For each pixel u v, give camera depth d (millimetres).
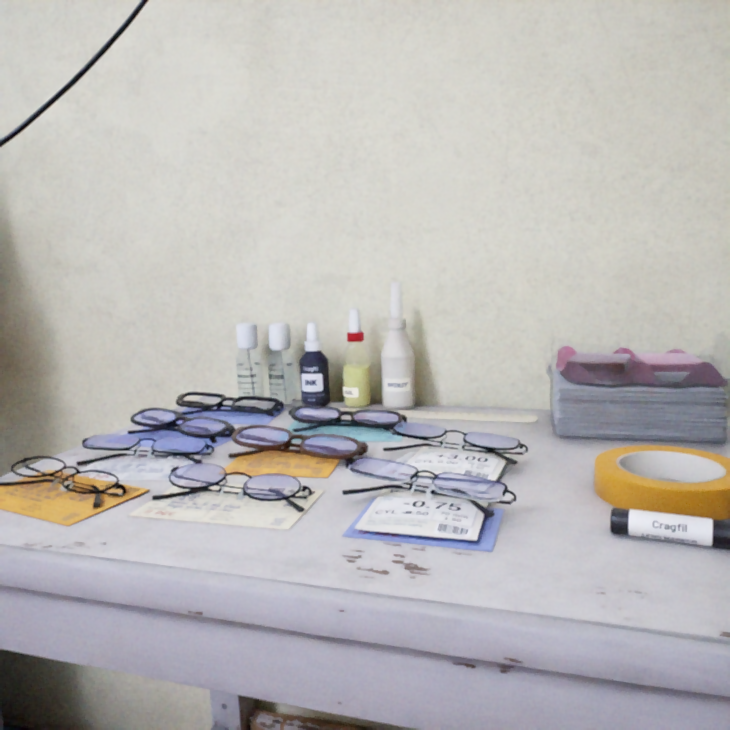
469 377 865
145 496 563
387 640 377
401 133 838
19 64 995
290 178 893
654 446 573
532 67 778
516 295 828
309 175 885
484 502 505
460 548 443
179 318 985
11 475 633
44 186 1018
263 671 419
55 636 469
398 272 870
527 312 828
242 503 536
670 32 729
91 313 1032
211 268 954
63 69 973
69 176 1001
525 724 369
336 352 916
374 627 378
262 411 818
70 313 1045
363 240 877
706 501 469
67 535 487
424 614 367
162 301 989
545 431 719
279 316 934
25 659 1210
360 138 855
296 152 885
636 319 790
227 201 928
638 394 666
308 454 630
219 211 934
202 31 896
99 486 585
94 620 455
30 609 473
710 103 729
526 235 812
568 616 357
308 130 874
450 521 466
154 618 439
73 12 951
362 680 397
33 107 1000
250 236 926
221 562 435
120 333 1022
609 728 355
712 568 404
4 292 1078
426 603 376
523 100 787
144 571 427
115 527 499
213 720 998
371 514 488
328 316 911
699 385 676
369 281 884
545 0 761
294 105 874
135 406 1037
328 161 873
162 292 986
